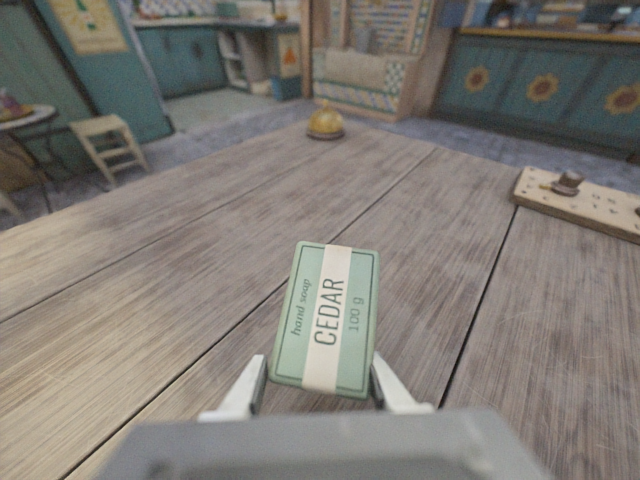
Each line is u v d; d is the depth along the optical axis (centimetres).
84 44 178.2
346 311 12.5
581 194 34.2
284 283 25.3
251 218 32.3
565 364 19.2
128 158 213.7
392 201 35.4
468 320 21.9
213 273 25.6
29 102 154.3
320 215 32.9
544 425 16.4
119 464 5.6
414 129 270.8
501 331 21.2
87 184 182.1
